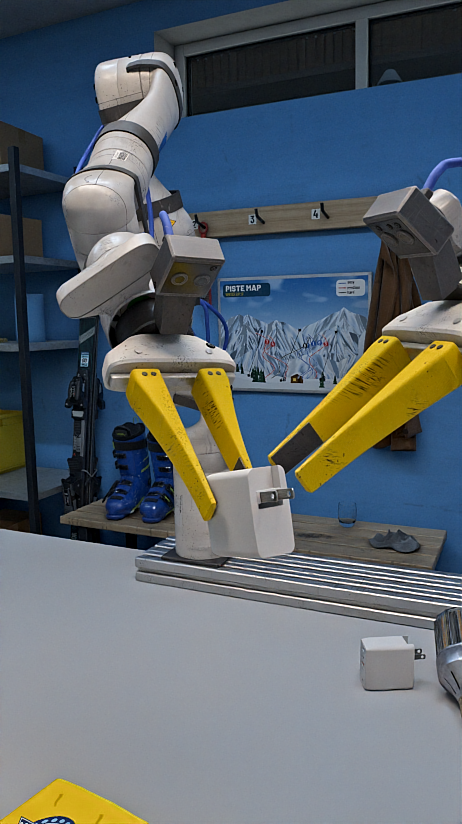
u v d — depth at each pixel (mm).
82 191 613
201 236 2557
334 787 594
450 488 2343
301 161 2411
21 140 2692
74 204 615
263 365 2563
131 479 2583
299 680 775
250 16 2473
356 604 939
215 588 1023
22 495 2641
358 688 756
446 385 416
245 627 913
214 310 1035
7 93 2938
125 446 2539
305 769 619
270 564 1038
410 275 2190
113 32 2668
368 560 2048
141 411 483
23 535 1323
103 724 695
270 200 2482
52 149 2874
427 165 2228
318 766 623
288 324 2496
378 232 443
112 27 2667
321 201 2362
